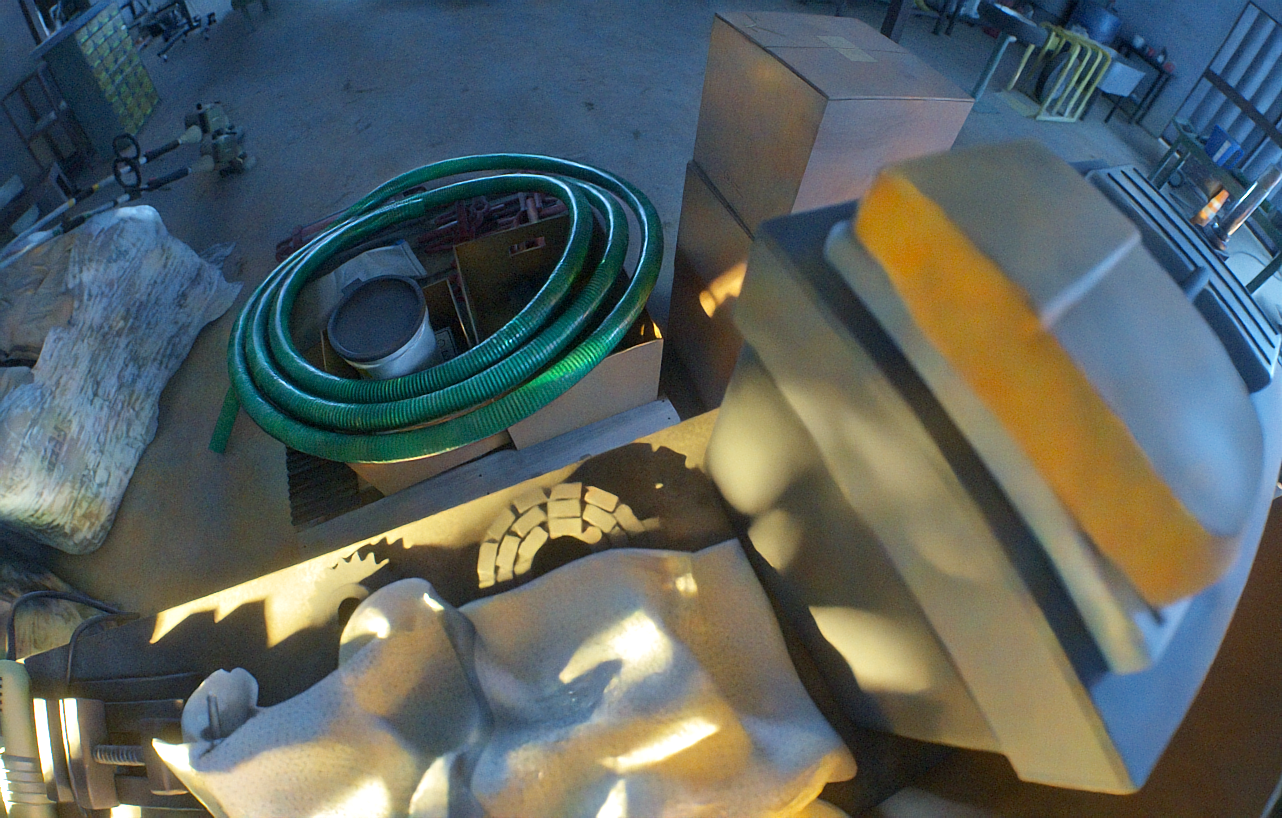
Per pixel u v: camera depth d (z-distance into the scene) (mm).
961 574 179
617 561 376
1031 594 147
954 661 198
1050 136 2975
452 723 306
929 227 142
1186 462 110
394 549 377
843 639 302
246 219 1609
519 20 2799
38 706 148
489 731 275
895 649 245
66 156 1703
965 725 201
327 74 2316
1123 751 115
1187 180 3096
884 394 190
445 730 301
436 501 1054
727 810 237
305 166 1811
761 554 387
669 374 1448
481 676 303
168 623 290
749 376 294
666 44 2702
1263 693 133
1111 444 115
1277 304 2646
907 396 184
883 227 158
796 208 734
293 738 221
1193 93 3377
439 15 2849
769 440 300
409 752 257
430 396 846
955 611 188
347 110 2077
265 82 2288
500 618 335
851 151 669
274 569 996
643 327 1133
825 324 209
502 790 231
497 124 2046
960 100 655
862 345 194
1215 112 3238
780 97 650
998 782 250
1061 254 139
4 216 1138
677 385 1432
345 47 2544
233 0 2522
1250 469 111
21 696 155
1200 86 3258
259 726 224
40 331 704
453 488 1076
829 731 328
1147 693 127
